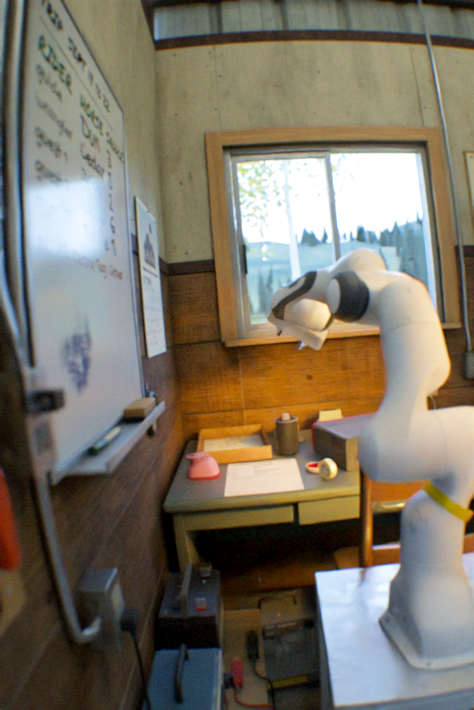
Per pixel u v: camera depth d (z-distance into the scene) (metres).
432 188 1.808
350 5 1.771
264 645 1.359
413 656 0.619
